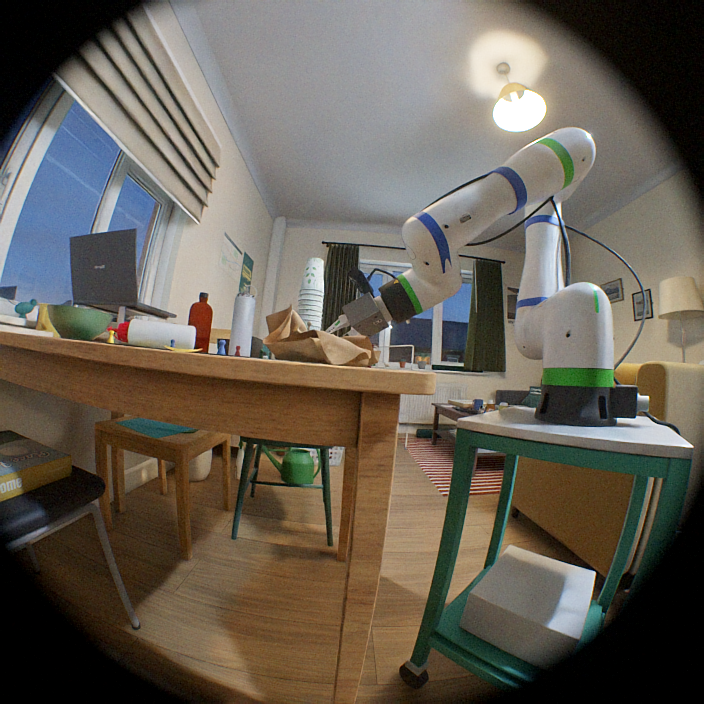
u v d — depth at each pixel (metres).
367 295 0.588
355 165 2.319
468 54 1.082
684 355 1.204
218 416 0.307
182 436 0.852
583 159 0.395
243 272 2.558
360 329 0.627
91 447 0.887
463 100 1.436
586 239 2.469
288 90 1.507
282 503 1.294
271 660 0.417
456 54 1.102
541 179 0.416
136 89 0.725
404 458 2.206
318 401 0.307
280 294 3.387
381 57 1.213
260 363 0.266
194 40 1.015
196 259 1.696
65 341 0.273
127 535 0.765
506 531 1.020
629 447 0.226
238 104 1.610
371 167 2.328
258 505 1.238
